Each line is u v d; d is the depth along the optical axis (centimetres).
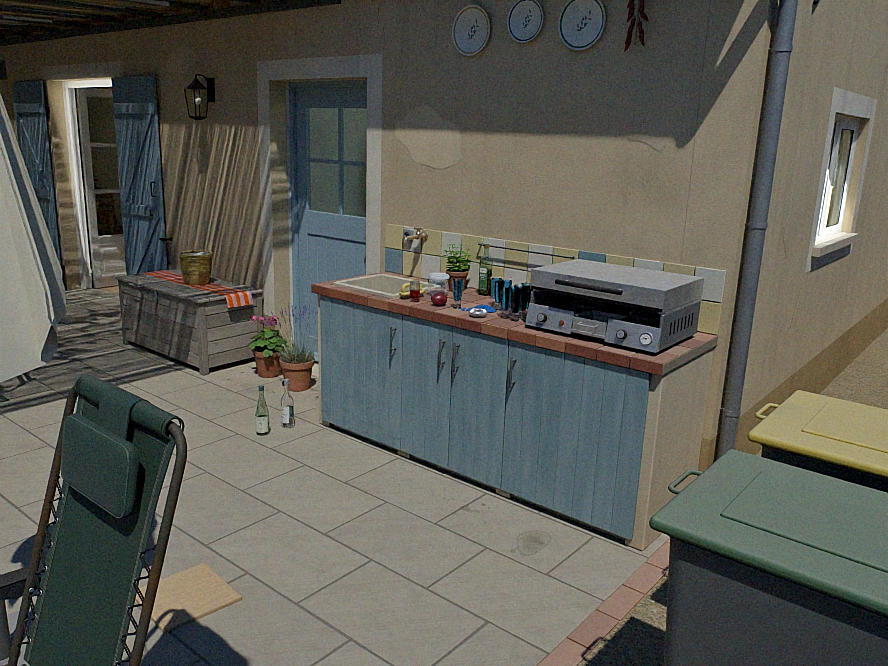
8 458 393.1
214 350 537.7
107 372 534.4
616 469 322.4
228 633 263.0
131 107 624.0
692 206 341.9
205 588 285.4
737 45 316.9
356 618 273.6
